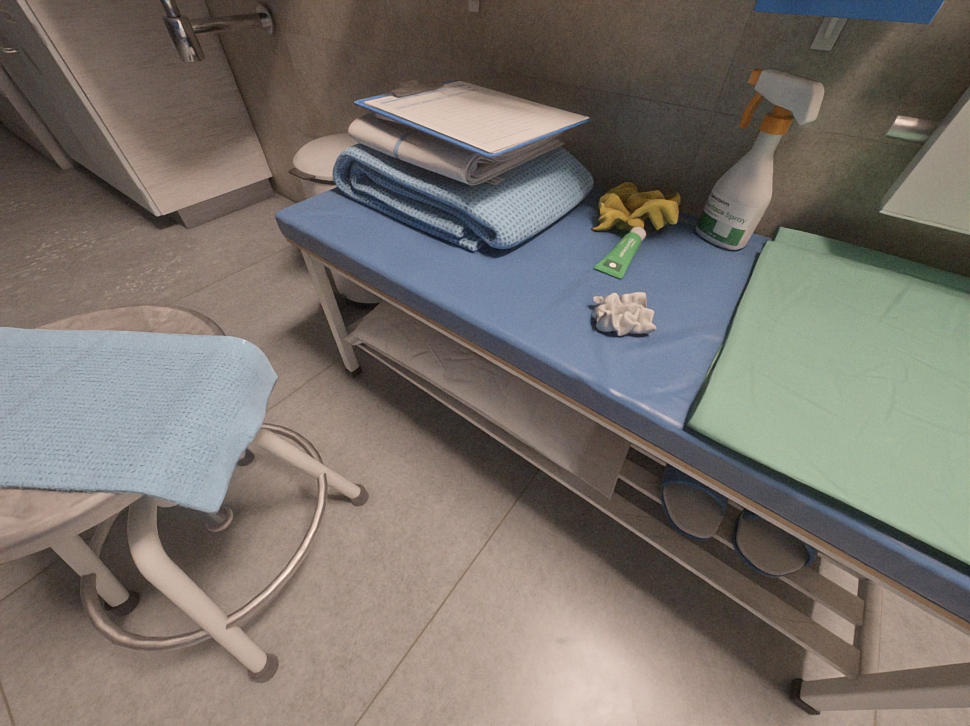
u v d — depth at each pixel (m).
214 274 1.315
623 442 0.664
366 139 0.634
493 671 0.607
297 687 0.593
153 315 0.482
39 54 1.144
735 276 0.573
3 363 0.413
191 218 1.505
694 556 0.595
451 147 0.559
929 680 0.413
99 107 1.185
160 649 0.500
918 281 0.524
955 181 0.442
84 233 1.488
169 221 1.557
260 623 0.647
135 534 0.428
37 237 1.465
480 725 0.566
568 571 0.705
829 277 0.550
